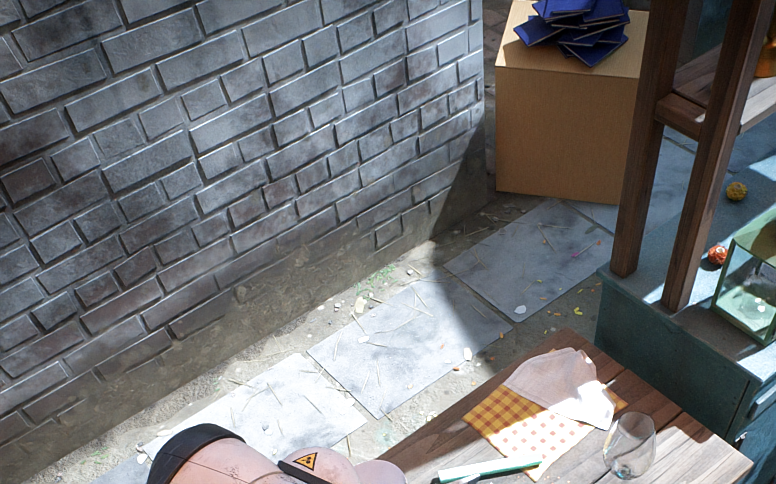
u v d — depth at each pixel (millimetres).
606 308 1548
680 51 3269
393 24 2180
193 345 2444
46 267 1964
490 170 3090
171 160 1998
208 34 1859
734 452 1367
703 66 1196
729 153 1139
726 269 1314
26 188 1806
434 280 2744
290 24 1979
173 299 2283
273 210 2320
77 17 1652
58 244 1943
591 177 2850
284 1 1931
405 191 2633
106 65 1753
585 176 2853
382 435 2376
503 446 1399
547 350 1524
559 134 2737
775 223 1227
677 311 1395
